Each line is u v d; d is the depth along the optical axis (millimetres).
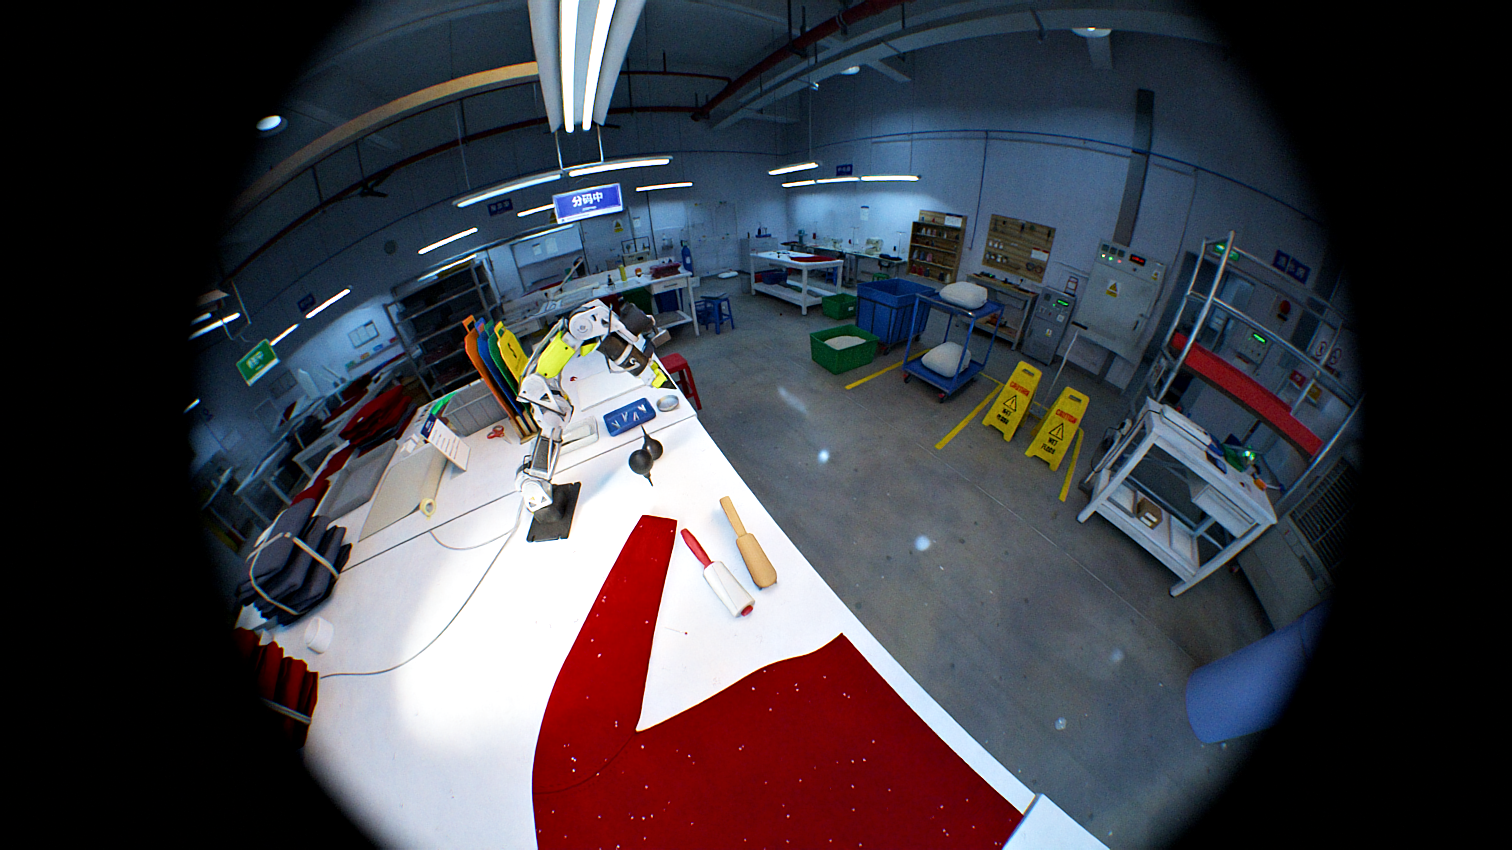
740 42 2821
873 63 2601
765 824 181
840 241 5570
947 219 3807
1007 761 509
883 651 394
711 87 3794
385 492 564
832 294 4495
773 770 248
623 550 549
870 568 1344
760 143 5466
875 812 184
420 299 1890
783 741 284
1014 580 1159
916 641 1023
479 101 1872
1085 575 1057
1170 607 677
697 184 5338
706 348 3444
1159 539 864
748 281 5288
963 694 792
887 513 1603
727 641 422
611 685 333
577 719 274
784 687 353
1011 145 2439
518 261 4085
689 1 1301
